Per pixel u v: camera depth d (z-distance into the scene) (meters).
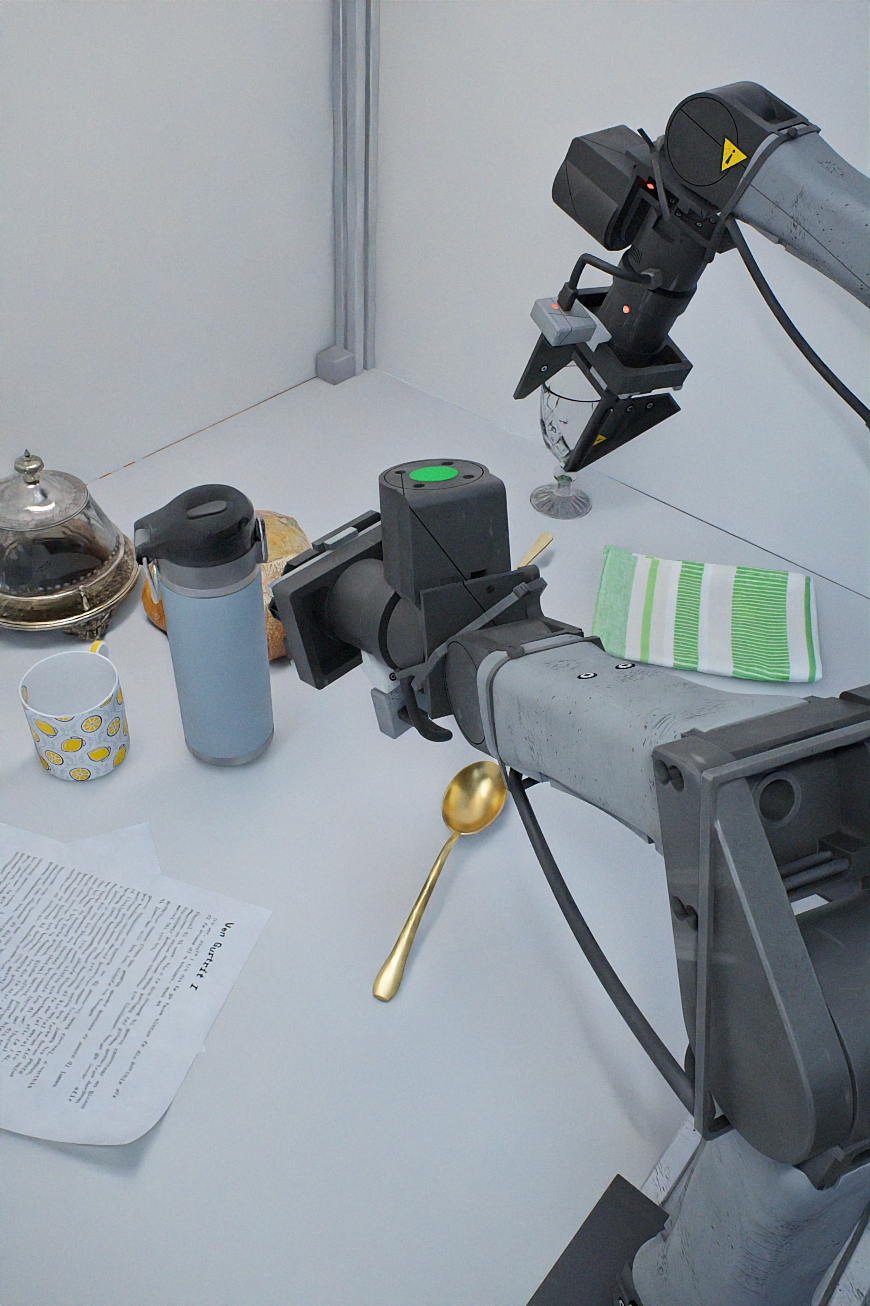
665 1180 0.647
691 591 1.135
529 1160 0.691
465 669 0.520
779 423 1.128
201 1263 0.635
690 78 1.009
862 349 1.030
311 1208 0.661
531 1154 0.694
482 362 1.362
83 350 1.152
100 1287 0.622
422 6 1.160
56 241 1.065
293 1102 0.711
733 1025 0.306
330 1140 0.693
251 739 0.908
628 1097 0.726
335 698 1.000
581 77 1.080
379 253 1.385
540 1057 0.744
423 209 1.300
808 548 1.181
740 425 1.160
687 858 0.310
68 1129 0.683
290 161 1.252
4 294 1.048
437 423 1.393
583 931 0.411
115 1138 0.670
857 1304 0.601
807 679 1.035
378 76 1.243
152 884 0.832
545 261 1.221
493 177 1.210
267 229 1.274
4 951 0.781
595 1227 0.619
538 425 1.352
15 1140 0.682
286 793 0.910
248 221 1.246
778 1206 0.338
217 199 1.195
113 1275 0.627
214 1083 0.717
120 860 0.848
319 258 1.366
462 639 0.515
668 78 1.022
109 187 1.082
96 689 0.935
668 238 0.730
